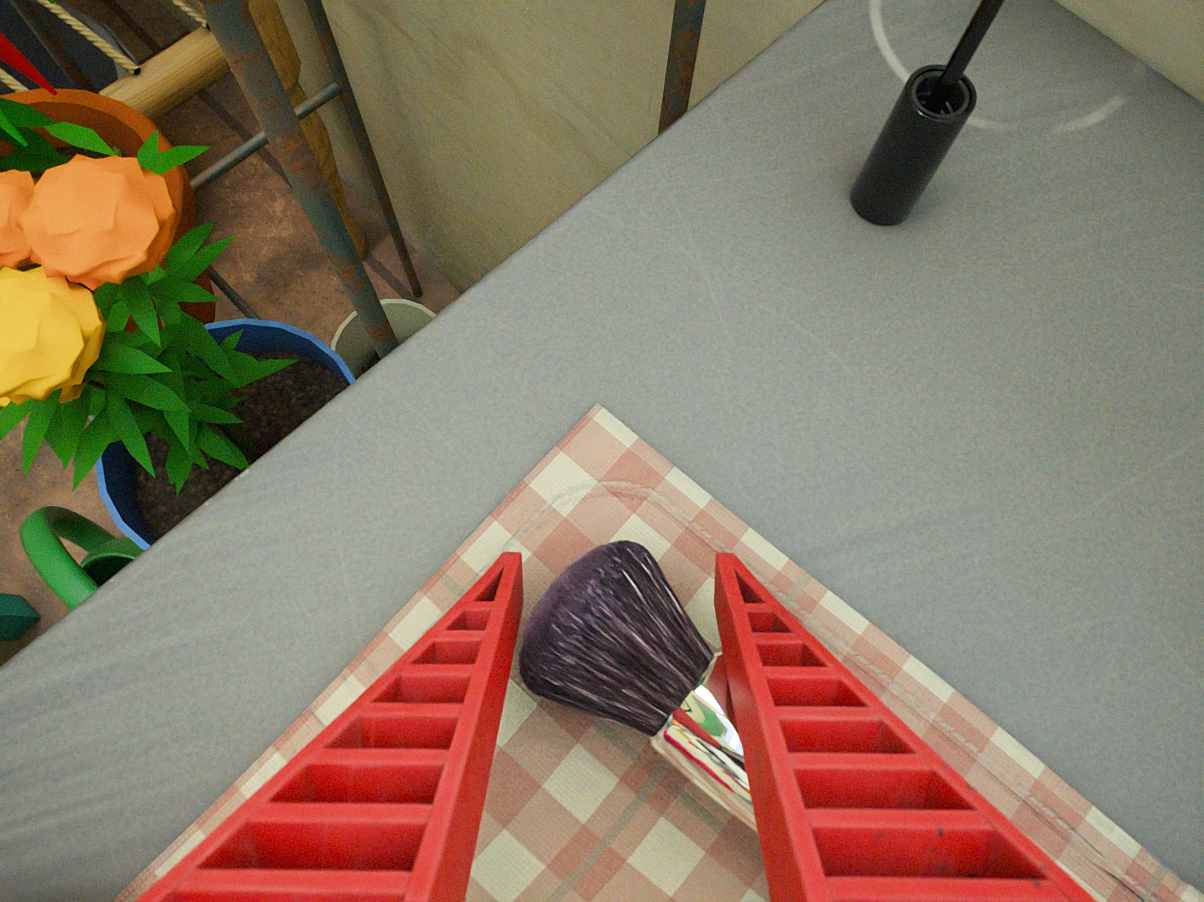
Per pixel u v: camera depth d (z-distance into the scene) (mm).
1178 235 240
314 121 838
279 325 469
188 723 191
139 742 190
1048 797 189
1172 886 183
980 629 203
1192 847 188
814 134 248
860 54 258
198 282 574
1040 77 257
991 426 220
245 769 188
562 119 563
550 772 189
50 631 197
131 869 181
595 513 207
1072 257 237
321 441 214
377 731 131
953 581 206
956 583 206
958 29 262
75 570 705
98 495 964
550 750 190
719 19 390
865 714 130
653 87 463
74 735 190
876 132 249
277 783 115
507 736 190
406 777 120
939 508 212
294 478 210
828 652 147
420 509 209
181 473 395
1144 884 184
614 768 189
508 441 215
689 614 200
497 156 685
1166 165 247
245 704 193
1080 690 199
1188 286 235
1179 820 190
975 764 191
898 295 231
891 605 204
